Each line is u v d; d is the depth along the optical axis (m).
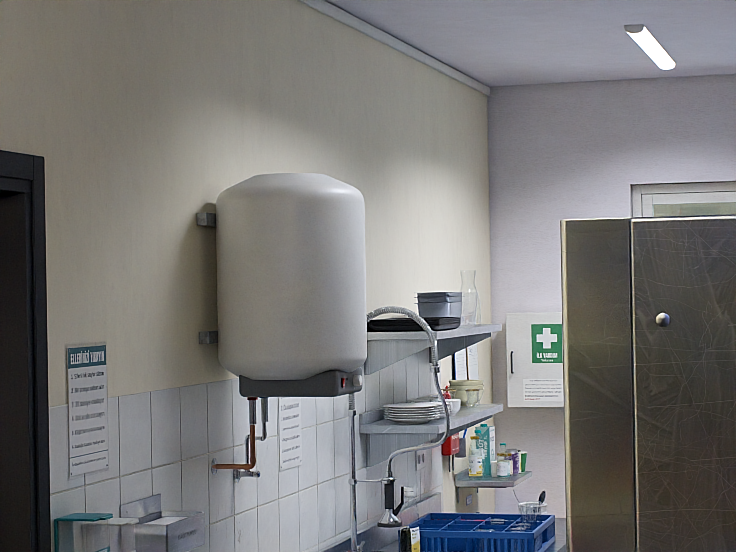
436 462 7.415
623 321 1.334
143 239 4.432
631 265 1.334
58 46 3.982
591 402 1.342
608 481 1.337
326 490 5.892
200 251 4.814
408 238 7.036
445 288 7.646
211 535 4.848
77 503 4.027
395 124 6.874
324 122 5.958
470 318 8.034
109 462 4.202
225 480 4.962
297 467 5.595
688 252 1.319
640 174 8.384
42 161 3.872
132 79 4.385
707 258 1.315
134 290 4.371
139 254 4.406
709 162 8.292
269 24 5.419
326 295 4.680
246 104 5.200
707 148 8.295
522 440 8.542
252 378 4.751
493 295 8.584
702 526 1.316
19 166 3.765
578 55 7.499
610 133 8.425
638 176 8.386
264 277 4.665
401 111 6.969
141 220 4.422
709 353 1.314
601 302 1.339
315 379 4.707
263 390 4.749
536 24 6.599
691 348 1.319
